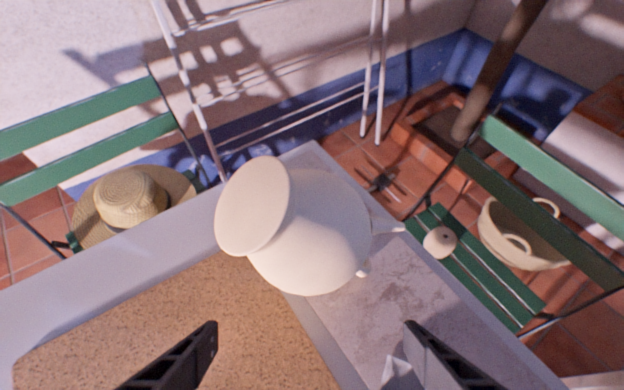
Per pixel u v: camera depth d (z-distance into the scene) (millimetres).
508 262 1301
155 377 102
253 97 1272
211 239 557
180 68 895
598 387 620
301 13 1138
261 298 493
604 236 1410
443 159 1552
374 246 559
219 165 1157
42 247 1305
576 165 1364
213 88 1131
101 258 528
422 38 1701
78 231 846
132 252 536
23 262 1263
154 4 778
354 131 1816
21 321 463
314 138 1734
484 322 488
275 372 432
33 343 446
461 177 1506
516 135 673
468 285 806
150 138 815
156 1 777
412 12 1504
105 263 523
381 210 609
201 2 911
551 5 1496
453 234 813
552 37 1552
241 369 433
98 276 509
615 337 1175
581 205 620
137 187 822
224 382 423
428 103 2005
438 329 477
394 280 522
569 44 1511
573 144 1335
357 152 1713
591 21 1407
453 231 903
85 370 425
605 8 1351
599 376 636
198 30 960
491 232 1278
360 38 1411
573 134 1317
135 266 521
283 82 1314
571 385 689
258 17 1048
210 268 520
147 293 491
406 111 1946
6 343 445
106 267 518
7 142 633
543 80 1674
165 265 524
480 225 1360
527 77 1730
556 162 626
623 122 1191
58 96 856
